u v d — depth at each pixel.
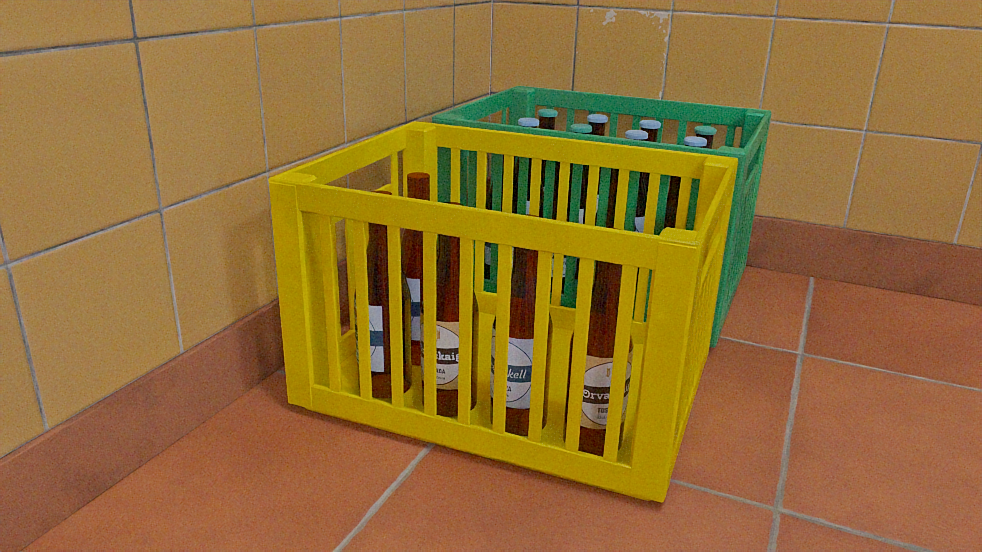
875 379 0.925
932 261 1.138
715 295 0.879
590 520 0.680
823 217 1.185
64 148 0.603
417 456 0.759
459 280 0.754
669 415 0.650
